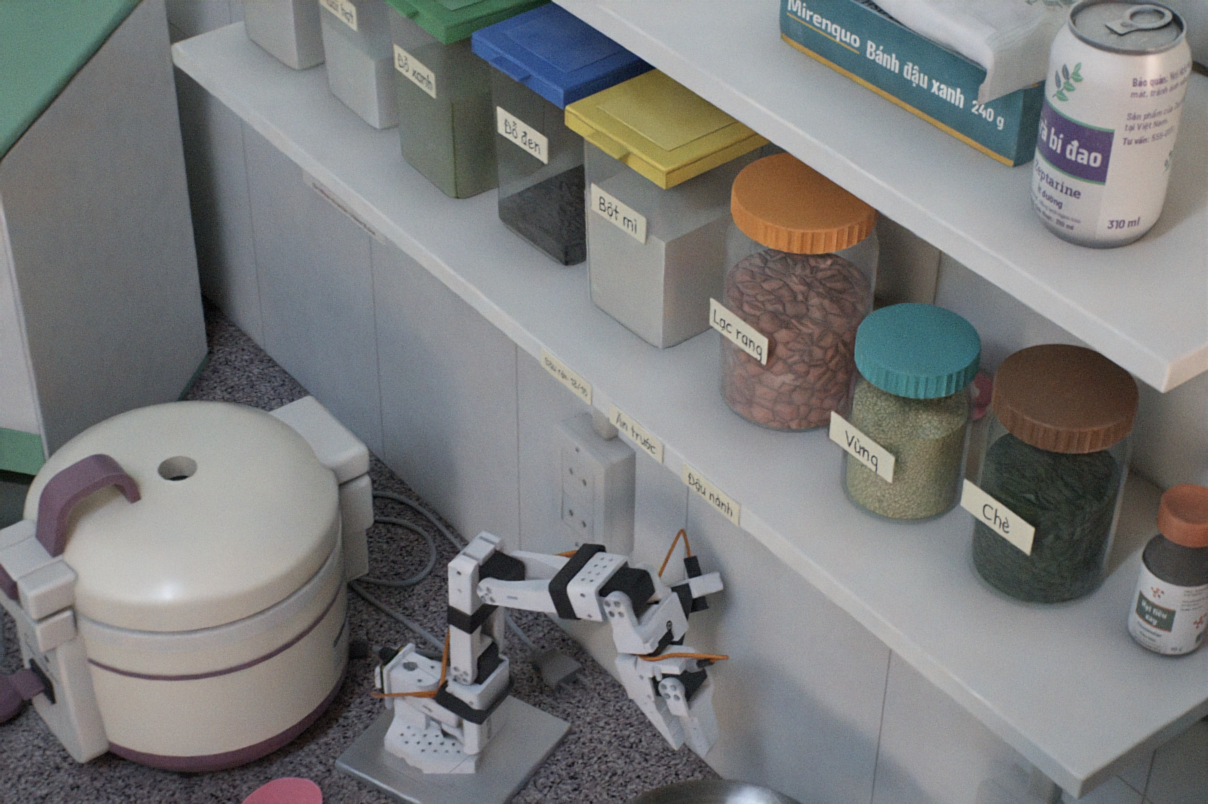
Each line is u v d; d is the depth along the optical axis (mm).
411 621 2205
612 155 1441
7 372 2108
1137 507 1405
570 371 1517
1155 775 1535
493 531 2247
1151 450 1416
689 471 1439
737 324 1428
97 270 2203
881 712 1788
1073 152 1089
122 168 2222
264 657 1941
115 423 2018
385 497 2351
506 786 2020
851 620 1773
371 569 2265
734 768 2023
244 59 1847
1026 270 1108
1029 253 1120
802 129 1213
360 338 2333
